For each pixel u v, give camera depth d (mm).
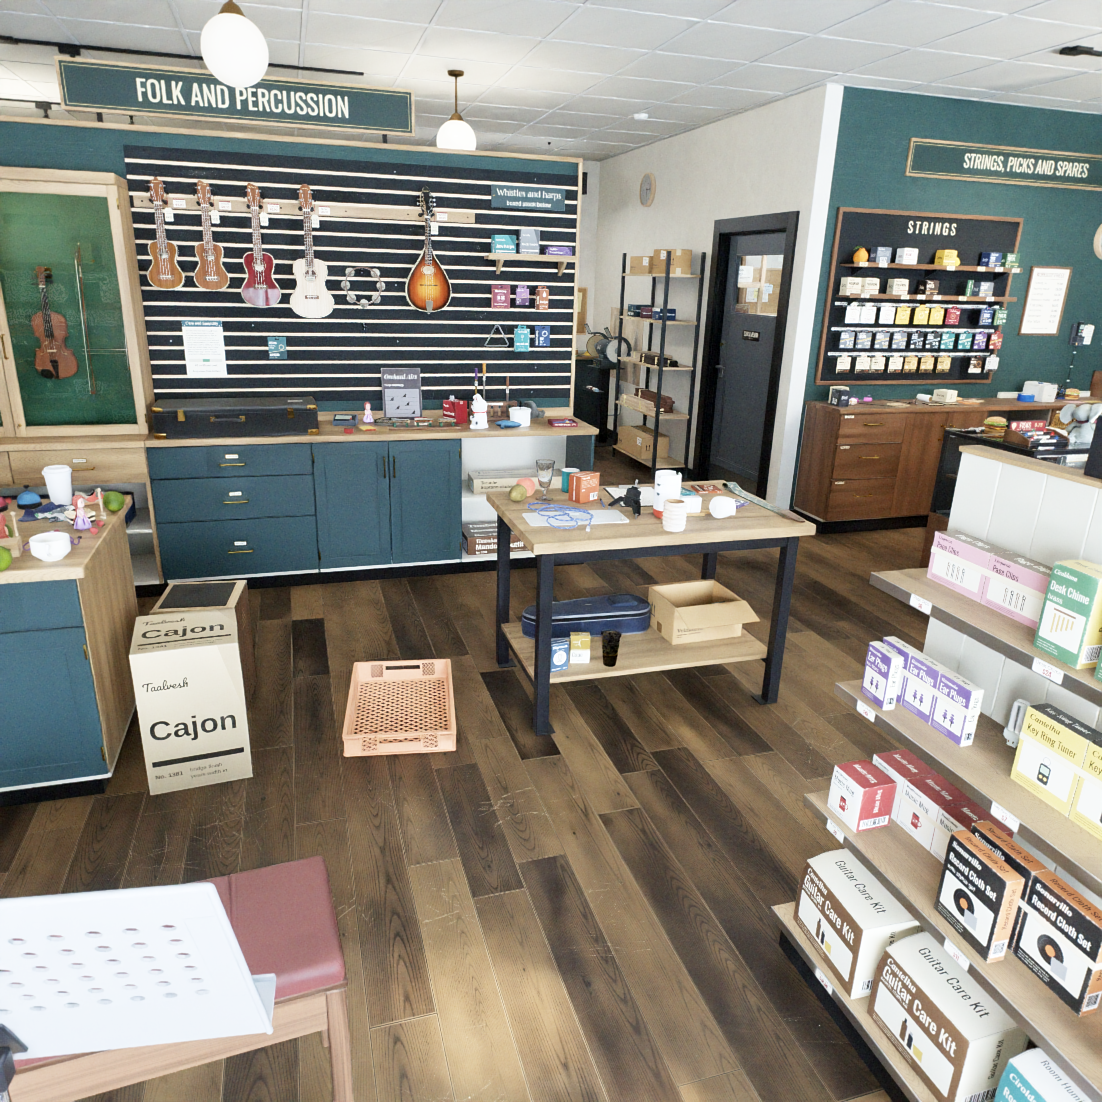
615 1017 1963
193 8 4036
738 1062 1859
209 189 4151
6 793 2641
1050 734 1507
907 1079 1690
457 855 2494
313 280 4454
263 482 4281
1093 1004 1443
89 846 2485
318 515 4420
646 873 2442
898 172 5483
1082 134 5802
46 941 645
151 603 4284
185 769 2749
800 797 2826
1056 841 1419
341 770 2901
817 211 5403
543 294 4814
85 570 2425
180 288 4329
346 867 2430
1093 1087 1318
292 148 4278
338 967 1480
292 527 4400
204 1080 1781
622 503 3383
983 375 6193
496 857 2490
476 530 4940
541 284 4875
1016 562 1638
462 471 5081
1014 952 1572
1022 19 3817
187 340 4401
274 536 4387
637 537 2962
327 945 1516
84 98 3999
